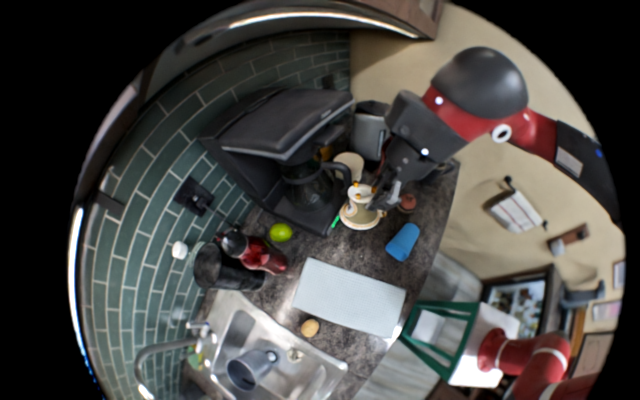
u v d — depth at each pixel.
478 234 0.881
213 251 0.300
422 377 1.137
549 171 0.202
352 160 0.446
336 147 0.556
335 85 0.390
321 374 0.453
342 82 0.399
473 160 0.494
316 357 0.393
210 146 0.181
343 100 0.177
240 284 0.330
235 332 0.462
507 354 0.286
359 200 0.301
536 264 0.602
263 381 0.513
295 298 0.427
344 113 0.583
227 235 0.230
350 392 0.368
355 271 0.448
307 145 0.219
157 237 0.196
